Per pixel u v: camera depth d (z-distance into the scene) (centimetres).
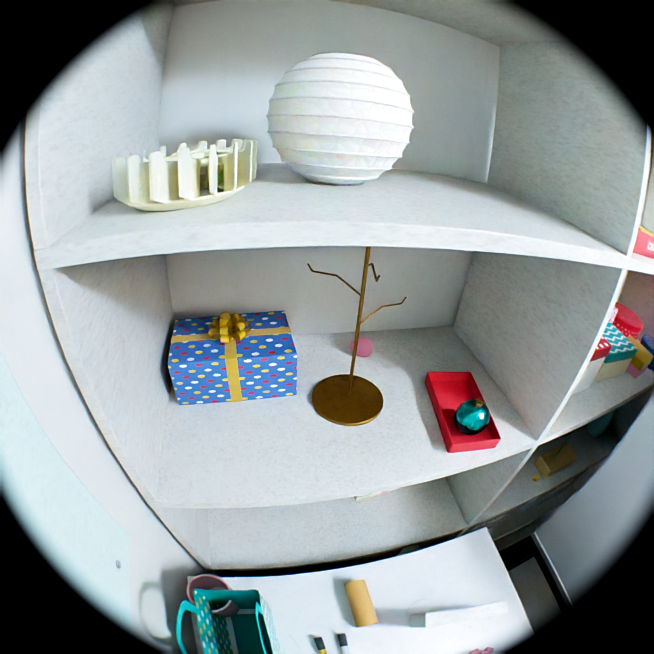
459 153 57.1
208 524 65.0
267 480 42.5
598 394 59.5
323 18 38.3
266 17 36.4
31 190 14.9
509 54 40.8
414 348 71.1
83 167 21.4
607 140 28.6
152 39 27.4
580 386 59.2
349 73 25.0
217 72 40.9
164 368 52.4
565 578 50.3
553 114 37.3
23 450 13.5
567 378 43.5
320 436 50.1
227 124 46.8
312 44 41.2
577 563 48.5
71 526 16.3
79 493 19.7
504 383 59.9
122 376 33.3
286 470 44.3
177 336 53.1
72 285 22.2
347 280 67.9
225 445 46.7
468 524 68.0
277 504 40.7
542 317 49.3
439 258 69.4
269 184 33.4
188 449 45.0
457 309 78.0
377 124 27.6
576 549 50.9
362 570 51.3
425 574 50.0
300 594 46.0
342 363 65.4
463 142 55.9
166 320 55.9
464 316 73.5
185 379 49.5
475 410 47.9
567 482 96.0
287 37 39.6
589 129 31.2
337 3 36.5
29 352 18.4
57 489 16.4
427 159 57.0
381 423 53.1
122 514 30.1
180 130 45.2
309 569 80.0
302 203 26.3
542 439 49.8
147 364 43.3
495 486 60.1
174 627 29.1
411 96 49.5
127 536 26.2
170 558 41.1
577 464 81.1
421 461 46.8
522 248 26.5
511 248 26.2
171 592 35.1
